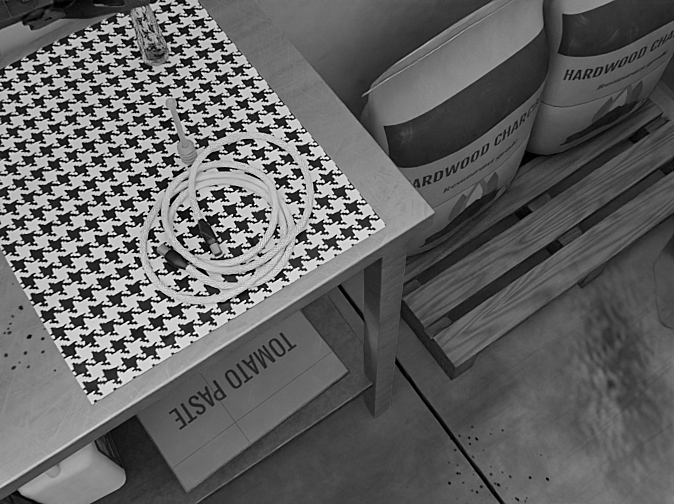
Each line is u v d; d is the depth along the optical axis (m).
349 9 1.403
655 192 1.777
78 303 0.859
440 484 1.591
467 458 1.643
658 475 1.588
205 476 1.381
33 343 0.841
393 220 0.899
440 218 1.573
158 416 1.430
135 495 1.380
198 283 0.867
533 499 1.573
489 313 1.655
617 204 1.871
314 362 1.470
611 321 1.739
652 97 2.009
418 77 1.286
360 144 0.945
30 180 0.931
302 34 1.378
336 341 1.501
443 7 1.576
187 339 0.838
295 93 0.981
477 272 1.698
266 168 0.932
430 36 1.630
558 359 1.703
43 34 1.049
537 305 1.661
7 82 0.999
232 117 0.966
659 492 1.572
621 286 1.776
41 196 0.921
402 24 1.537
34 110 0.978
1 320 0.854
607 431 1.631
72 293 0.865
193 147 0.917
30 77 1.002
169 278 0.871
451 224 1.632
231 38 1.023
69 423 0.801
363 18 1.447
